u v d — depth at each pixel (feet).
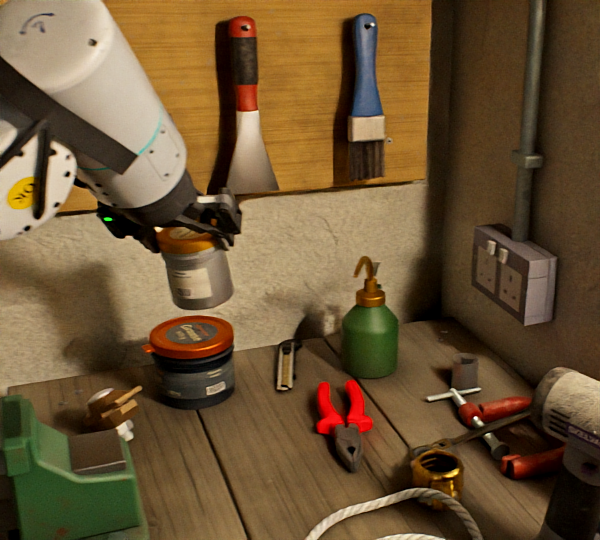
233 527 2.879
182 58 3.569
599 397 2.366
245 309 4.210
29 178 2.168
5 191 2.134
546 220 3.578
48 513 2.642
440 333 4.309
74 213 3.730
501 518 2.962
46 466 2.588
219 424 3.470
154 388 3.723
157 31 3.494
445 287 4.568
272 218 4.098
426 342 4.211
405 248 4.445
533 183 3.633
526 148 3.522
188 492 3.050
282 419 3.518
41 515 2.635
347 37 3.814
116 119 2.265
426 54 3.990
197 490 3.062
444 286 4.578
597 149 3.195
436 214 4.447
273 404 3.626
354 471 3.182
